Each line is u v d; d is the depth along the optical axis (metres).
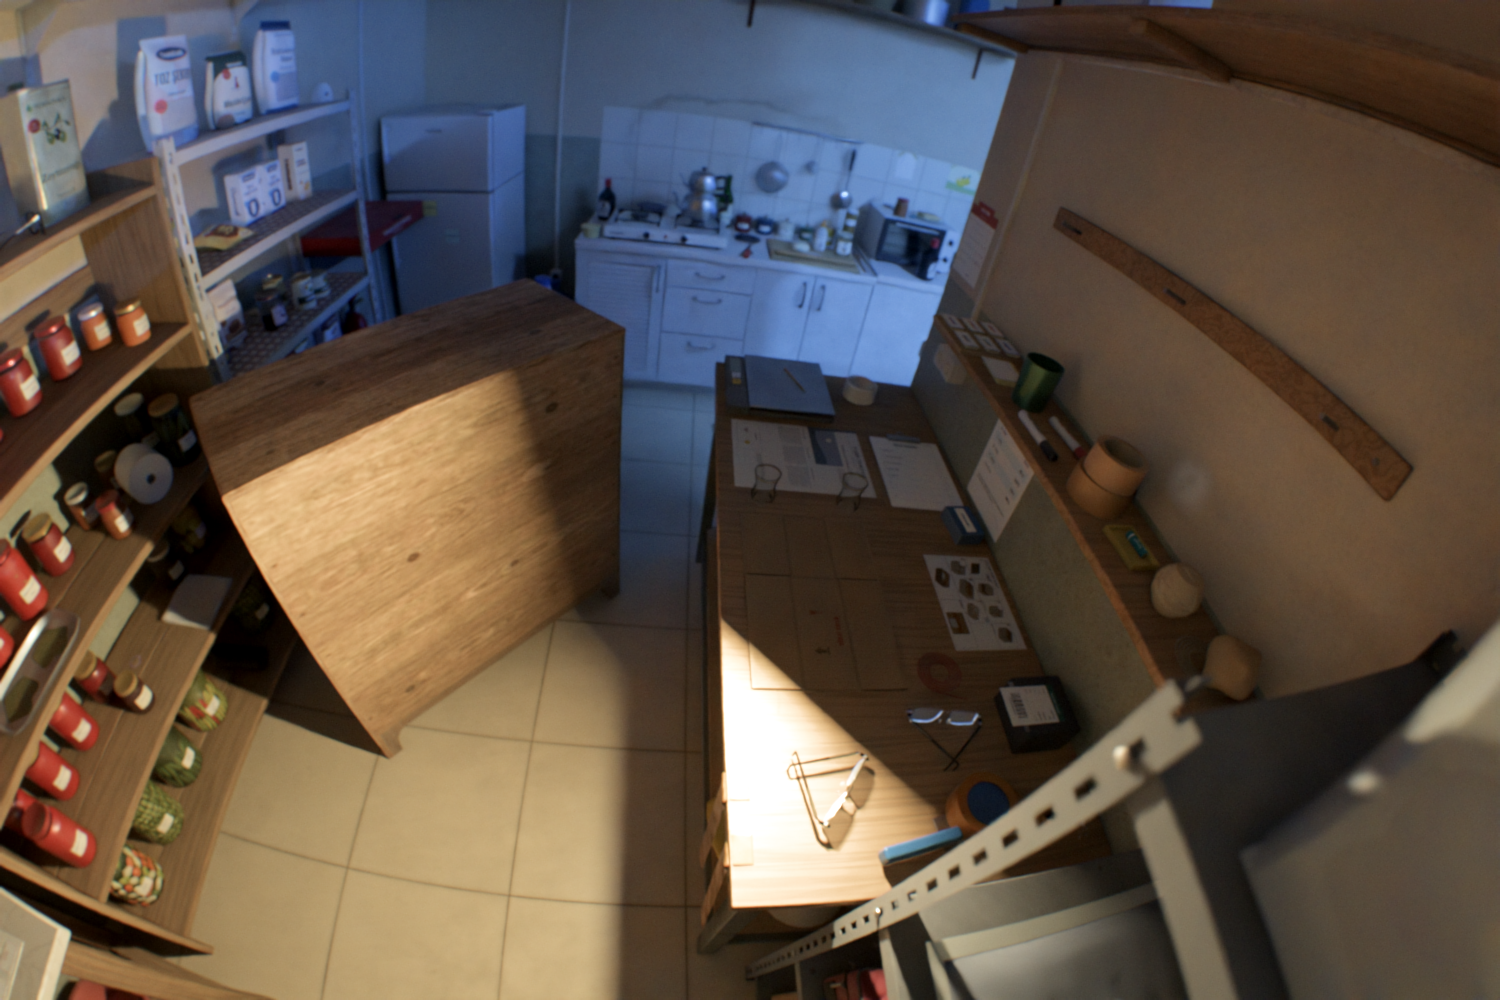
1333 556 0.506
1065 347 1.091
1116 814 0.801
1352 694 0.312
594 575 1.937
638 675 1.892
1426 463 0.385
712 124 2.762
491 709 1.688
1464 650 0.314
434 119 2.097
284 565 0.954
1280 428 0.597
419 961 1.079
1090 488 0.821
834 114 2.754
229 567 1.298
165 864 0.901
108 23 0.598
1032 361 1.013
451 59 2.365
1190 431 0.762
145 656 1.020
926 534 1.333
